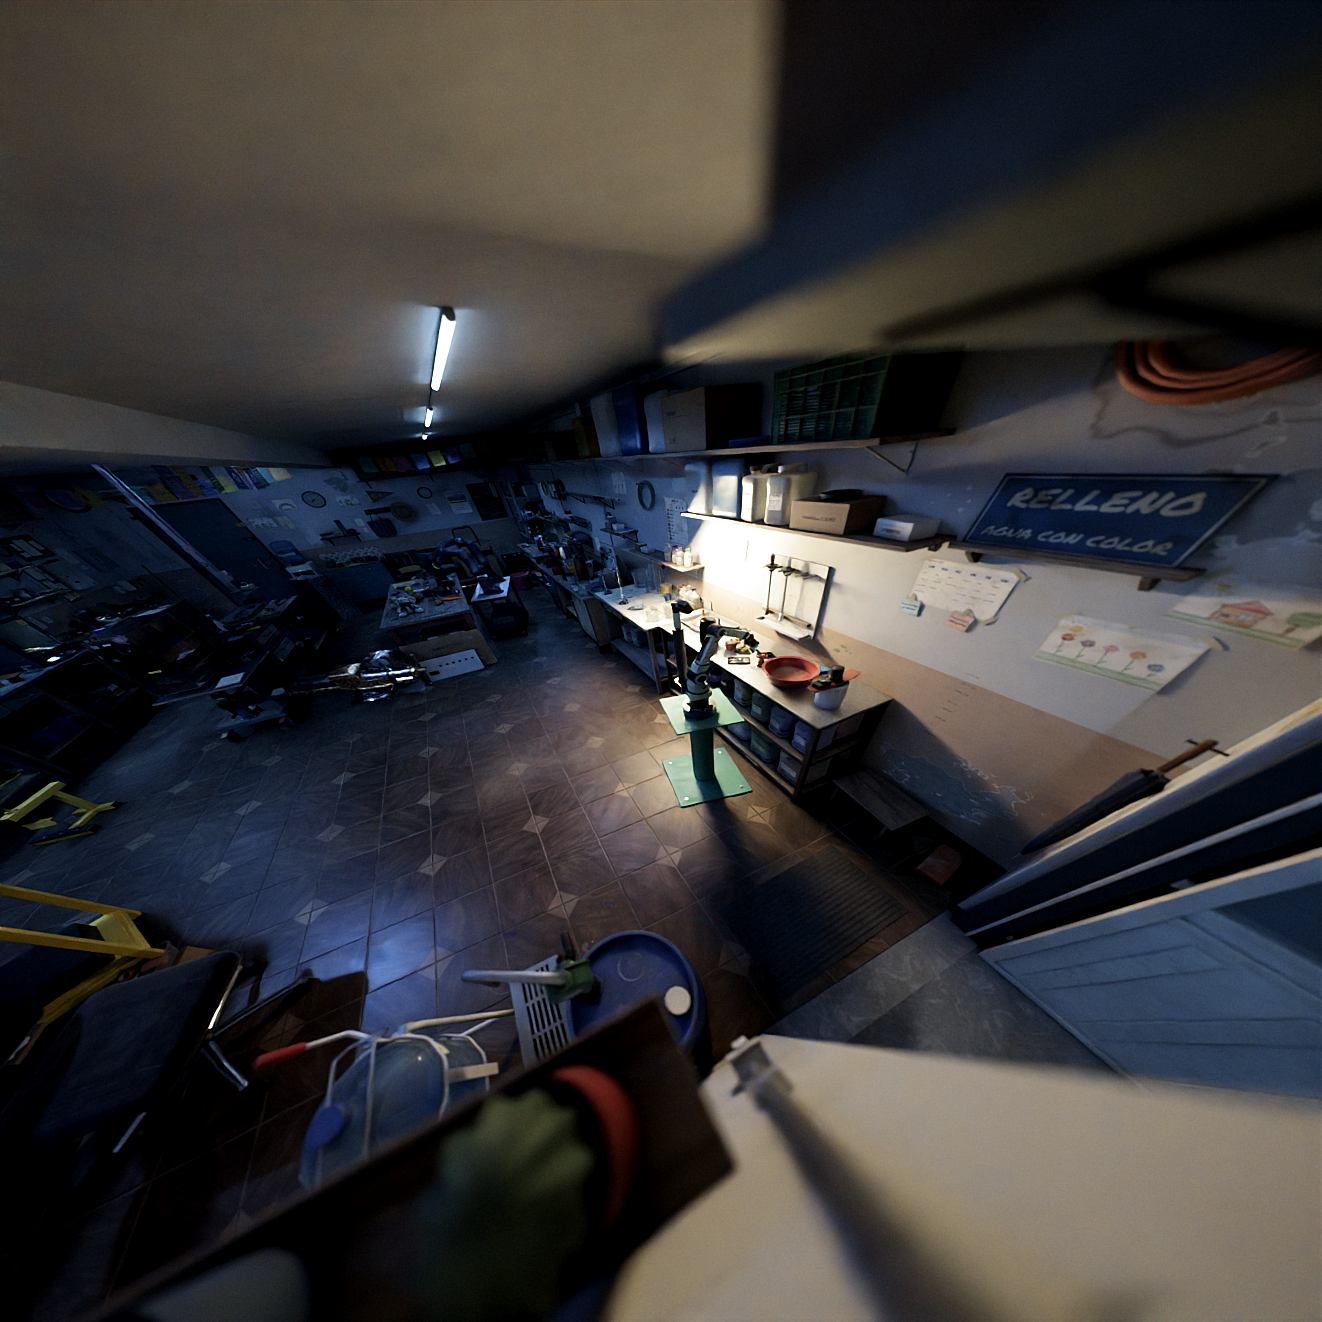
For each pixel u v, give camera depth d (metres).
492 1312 0.154
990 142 0.070
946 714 1.577
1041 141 0.065
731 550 2.302
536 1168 0.183
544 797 2.406
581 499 4.207
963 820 1.759
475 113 0.450
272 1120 1.294
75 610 4.327
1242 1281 0.069
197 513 5.179
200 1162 1.228
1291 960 0.729
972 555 1.180
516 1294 0.156
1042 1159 0.120
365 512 5.892
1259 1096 0.893
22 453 1.222
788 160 0.126
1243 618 0.834
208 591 5.744
